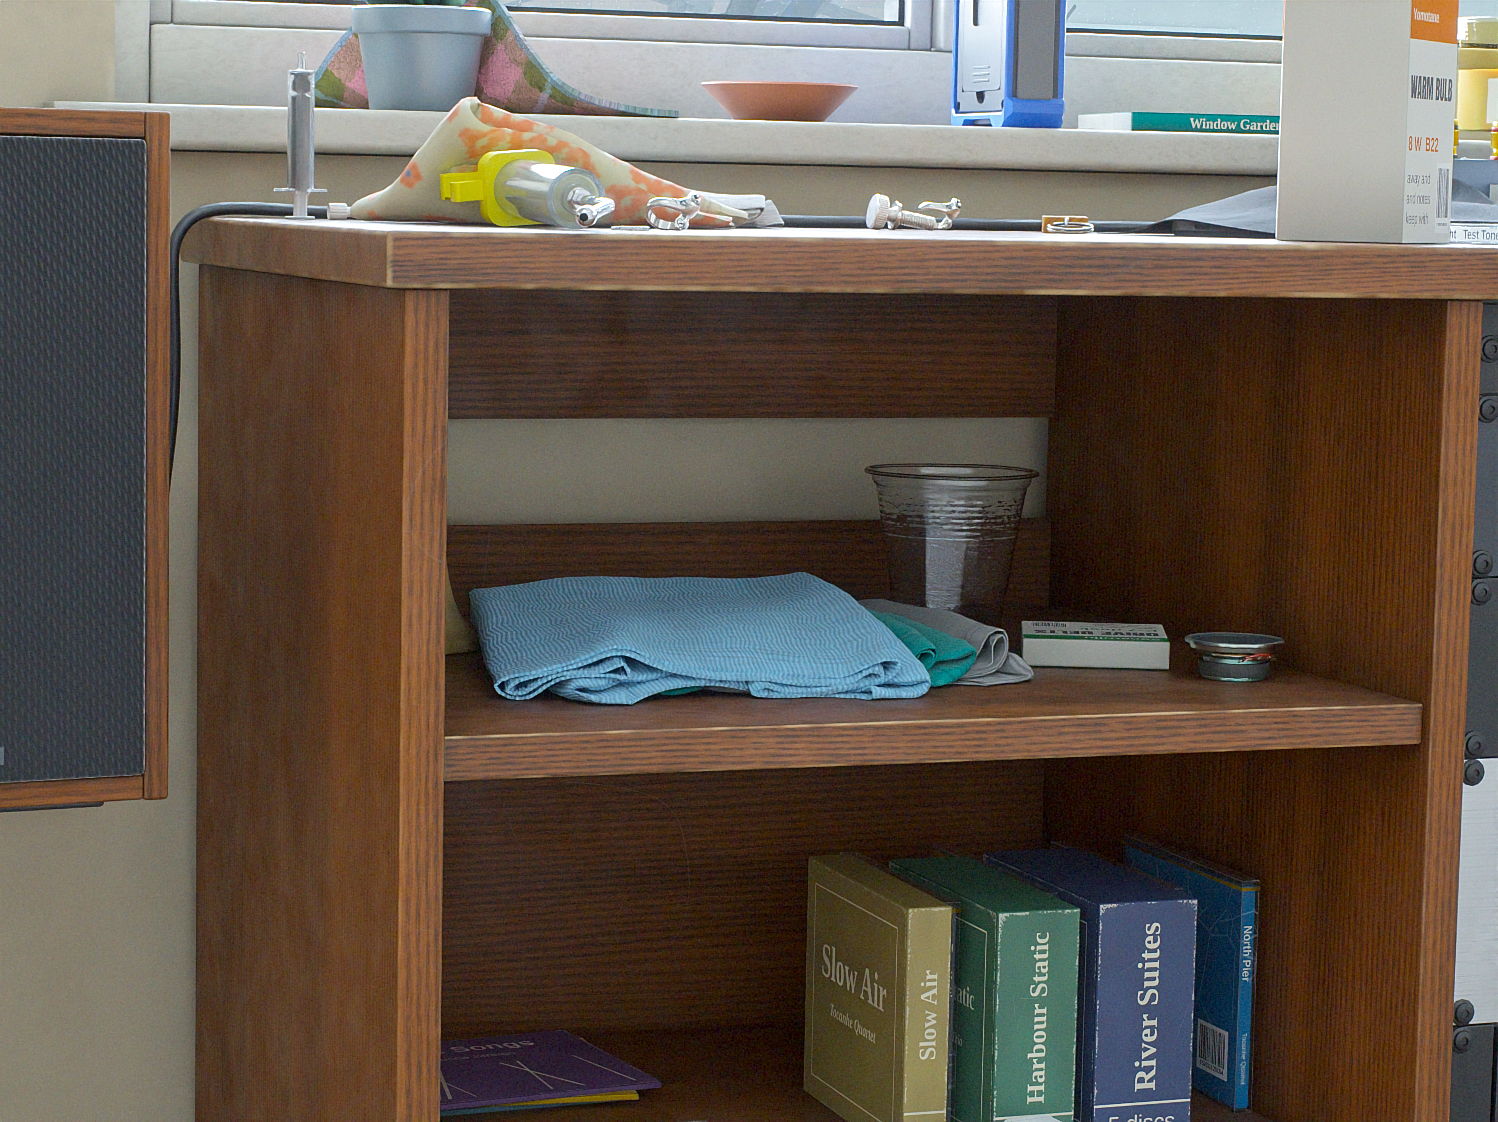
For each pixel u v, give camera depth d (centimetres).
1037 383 210.8
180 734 199.8
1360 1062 178.6
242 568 184.6
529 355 200.0
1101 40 235.9
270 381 177.5
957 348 208.9
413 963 155.6
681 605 181.2
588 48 222.3
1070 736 165.9
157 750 161.3
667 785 205.5
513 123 174.1
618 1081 188.9
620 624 172.4
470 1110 185.2
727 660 170.0
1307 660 183.1
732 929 207.9
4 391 155.9
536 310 199.9
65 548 157.8
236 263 179.9
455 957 202.3
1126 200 216.2
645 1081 189.0
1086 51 235.6
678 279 155.6
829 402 206.5
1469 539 171.4
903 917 177.1
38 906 198.1
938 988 177.5
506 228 163.7
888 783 210.3
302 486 171.2
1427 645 171.9
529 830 203.0
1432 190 177.5
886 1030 179.5
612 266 154.5
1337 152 175.9
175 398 187.5
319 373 167.5
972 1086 179.3
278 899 177.8
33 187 155.5
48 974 198.7
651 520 208.0
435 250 151.7
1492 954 175.9
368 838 160.0
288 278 173.3
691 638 172.1
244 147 193.9
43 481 157.1
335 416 164.6
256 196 198.1
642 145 201.4
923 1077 177.8
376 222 179.2
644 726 159.7
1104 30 237.2
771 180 208.3
